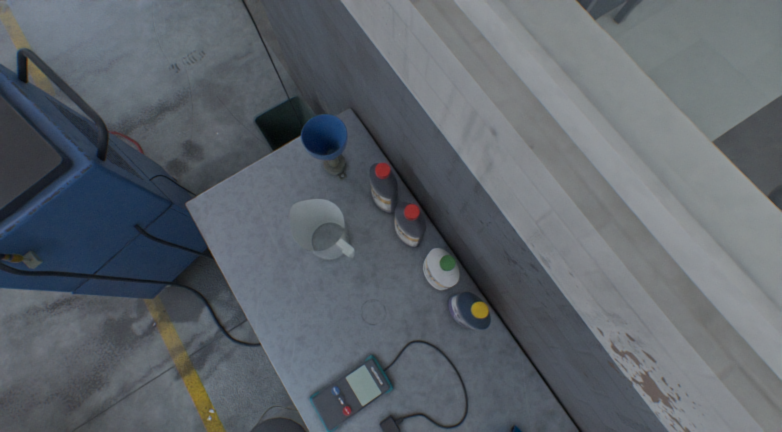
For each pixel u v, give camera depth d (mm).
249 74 2285
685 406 500
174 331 1908
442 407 1000
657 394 543
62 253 1203
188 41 2342
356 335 1045
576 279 565
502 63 511
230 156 2149
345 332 1047
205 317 1926
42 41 2333
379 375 995
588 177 471
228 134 2184
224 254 1100
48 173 1018
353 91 1117
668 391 515
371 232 1119
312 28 1124
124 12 2392
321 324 1052
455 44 519
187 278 1975
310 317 1057
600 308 550
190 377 1854
